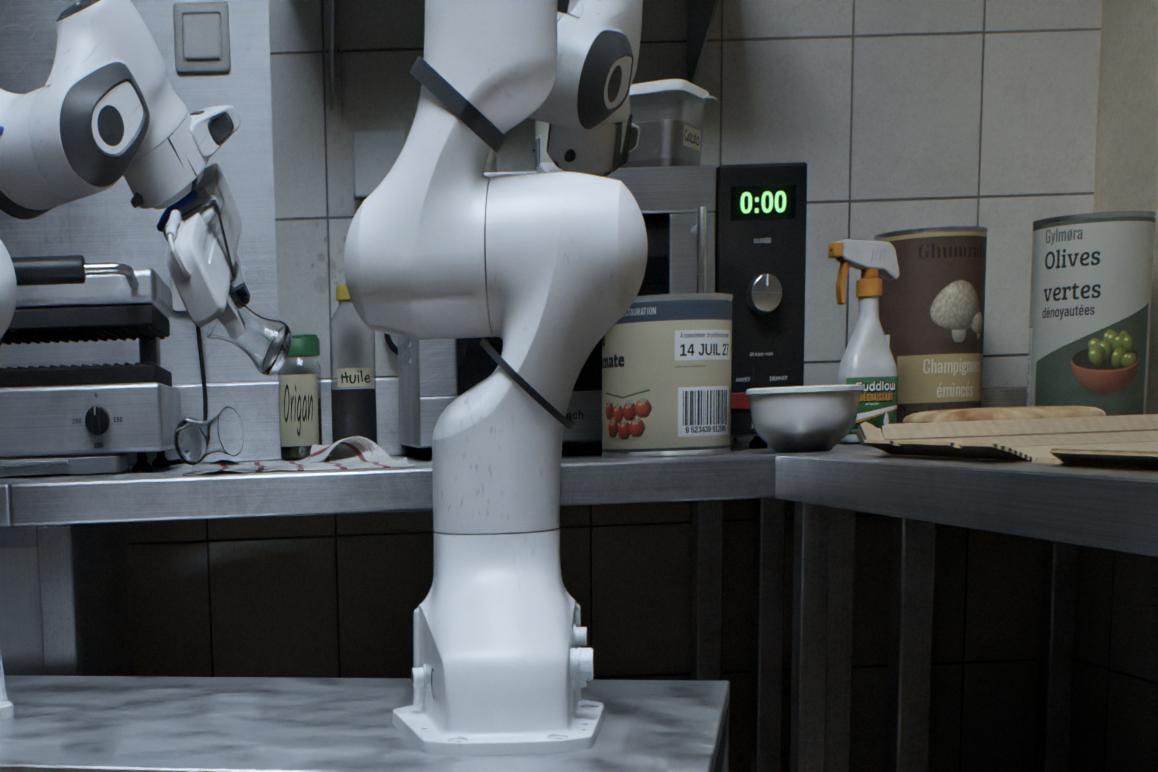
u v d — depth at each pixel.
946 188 2.453
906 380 2.291
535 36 1.298
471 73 1.296
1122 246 2.137
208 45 2.368
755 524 2.478
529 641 1.303
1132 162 2.347
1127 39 2.351
